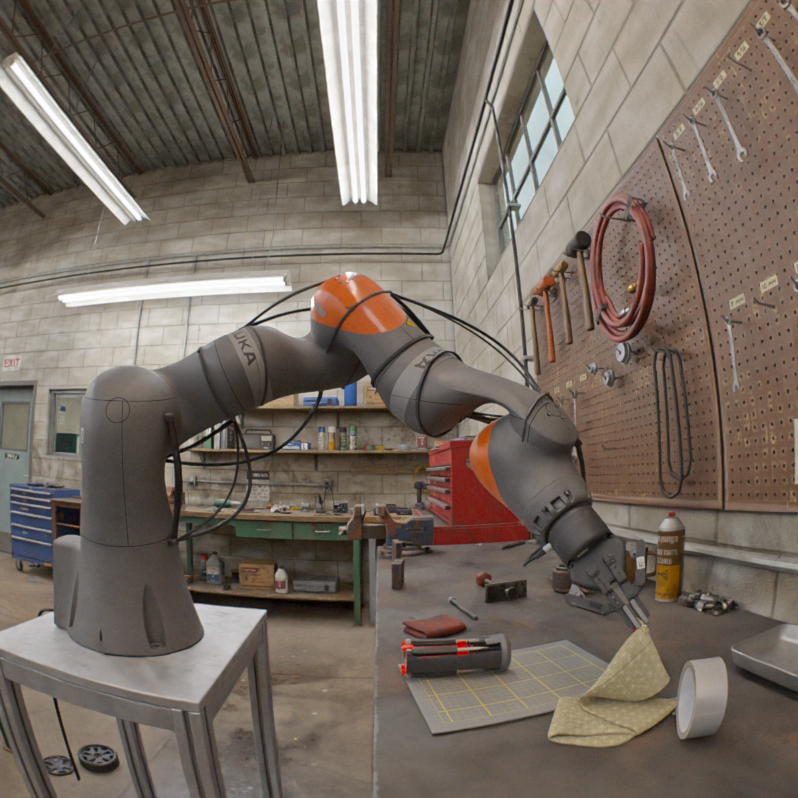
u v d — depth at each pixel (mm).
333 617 3486
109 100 3405
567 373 1640
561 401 1603
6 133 3318
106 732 1336
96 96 3314
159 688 441
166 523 638
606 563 499
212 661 555
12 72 1792
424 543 1673
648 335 1071
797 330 548
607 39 1042
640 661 415
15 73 1814
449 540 2009
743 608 652
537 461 585
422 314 4409
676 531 817
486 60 2512
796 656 361
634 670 415
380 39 3146
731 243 706
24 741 385
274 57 3270
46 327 4354
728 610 649
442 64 3444
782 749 211
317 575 3755
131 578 568
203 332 4354
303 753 1484
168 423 651
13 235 4581
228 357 701
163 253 4508
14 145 3552
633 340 1152
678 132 808
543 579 1164
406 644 602
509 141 2595
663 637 616
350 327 739
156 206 4614
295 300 4419
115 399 586
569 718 411
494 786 314
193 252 4510
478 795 303
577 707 435
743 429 704
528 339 2180
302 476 4130
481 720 448
